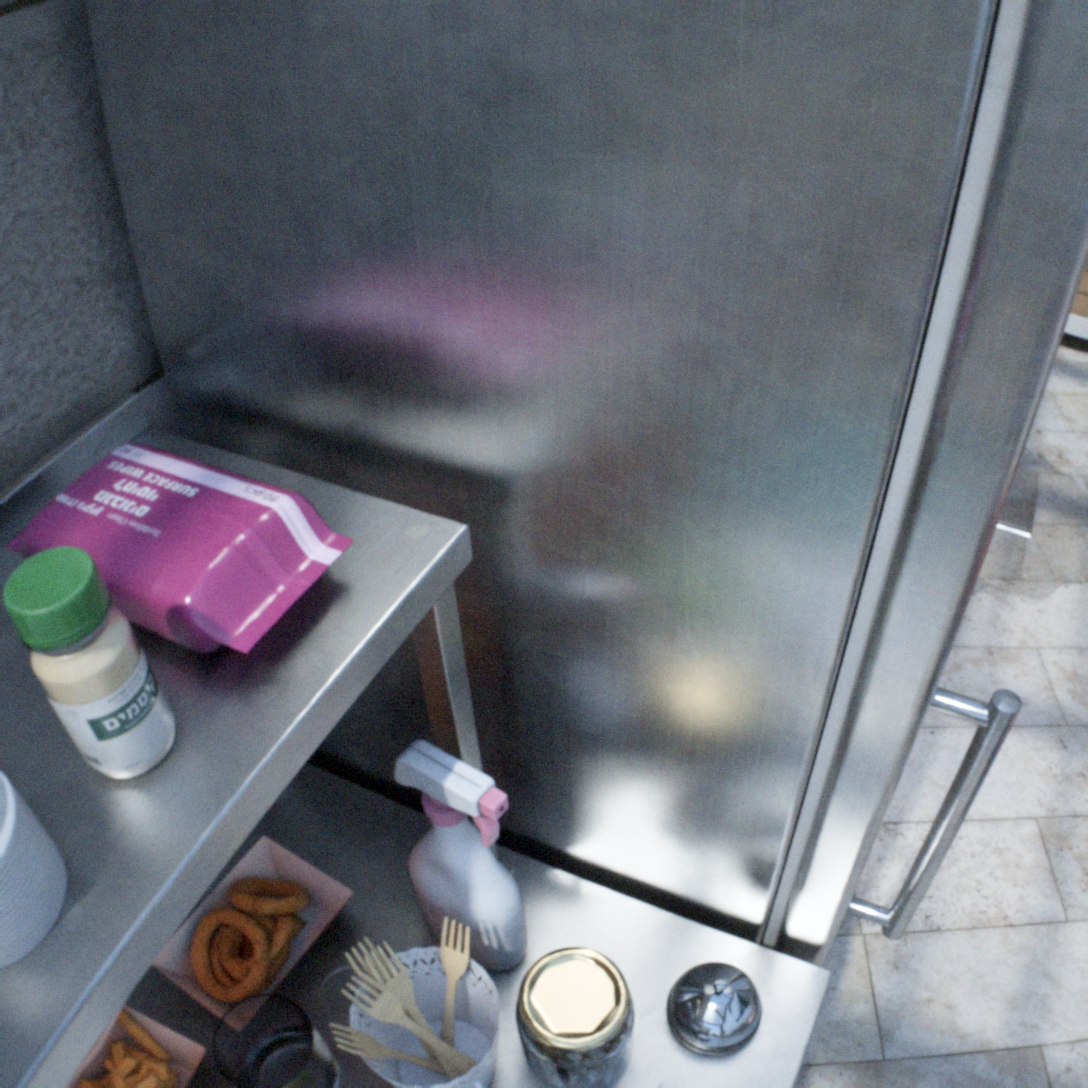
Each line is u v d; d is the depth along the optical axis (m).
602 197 0.445
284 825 0.911
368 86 0.441
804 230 0.422
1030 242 0.387
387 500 0.605
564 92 0.413
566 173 0.442
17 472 0.606
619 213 0.448
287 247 0.532
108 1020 0.376
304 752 0.488
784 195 0.413
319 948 0.824
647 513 0.576
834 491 0.516
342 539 0.541
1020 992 1.776
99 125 0.558
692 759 0.726
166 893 0.401
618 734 0.739
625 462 0.555
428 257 0.504
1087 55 0.324
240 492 0.521
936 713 2.273
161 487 0.519
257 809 0.459
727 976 0.794
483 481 0.608
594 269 0.475
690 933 0.870
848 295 0.436
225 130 0.486
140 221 0.557
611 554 0.610
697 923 0.878
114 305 0.643
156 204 0.542
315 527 0.535
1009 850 2.011
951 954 1.830
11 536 0.554
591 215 0.454
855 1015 1.729
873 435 0.483
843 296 0.437
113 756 0.422
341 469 0.650
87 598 0.373
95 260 0.608
